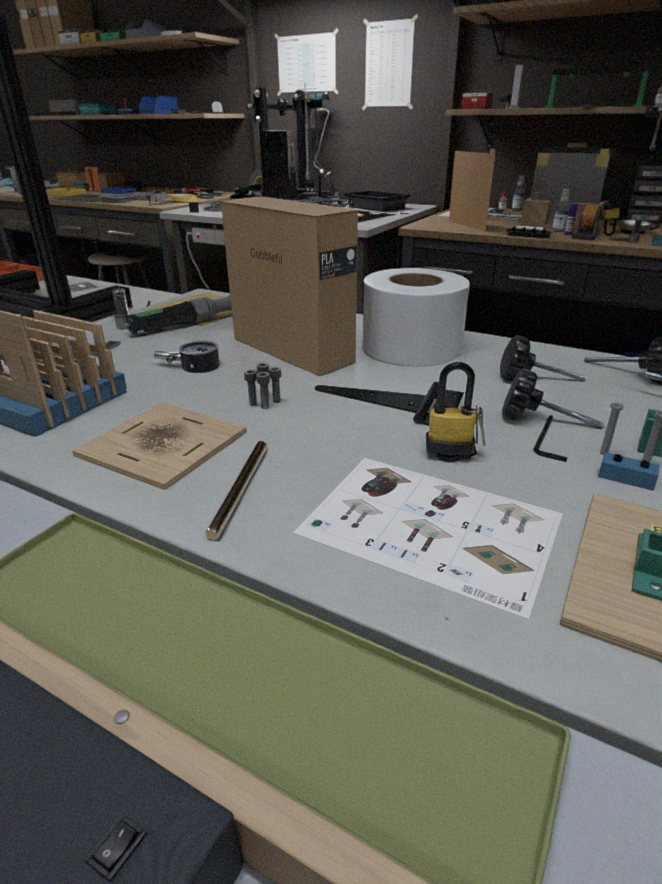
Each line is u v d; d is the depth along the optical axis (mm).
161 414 663
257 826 246
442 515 502
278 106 2366
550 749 313
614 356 835
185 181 3102
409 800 290
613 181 2135
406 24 2241
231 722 329
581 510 508
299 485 546
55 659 324
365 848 239
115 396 721
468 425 560
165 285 3526
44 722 279
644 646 367
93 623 394
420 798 291
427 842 273
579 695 346
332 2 2340
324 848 239
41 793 250
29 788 252
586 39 1989
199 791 251
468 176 1908
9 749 267
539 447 602
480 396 718
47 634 386
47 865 225
